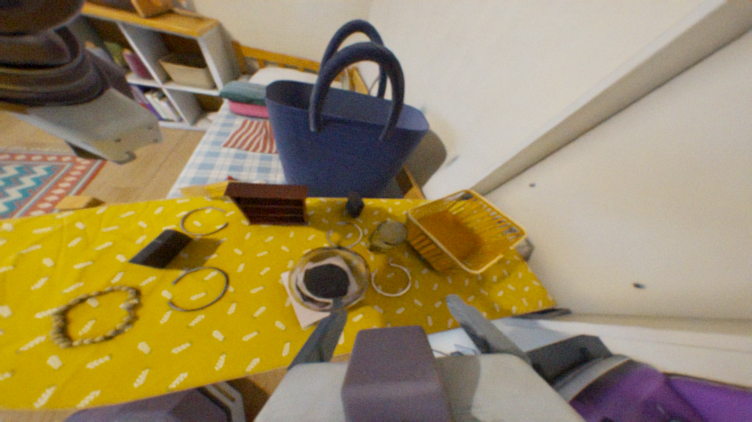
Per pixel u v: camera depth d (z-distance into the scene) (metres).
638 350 0.258
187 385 0.170
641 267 0.248
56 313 0.176
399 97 0.364
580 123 0.275
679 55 0.199
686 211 0.217
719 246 0.200
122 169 1.201
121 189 1.114
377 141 0.482
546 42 0.350
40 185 1.020
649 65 0.206
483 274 0.319
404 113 0.598
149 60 1.165
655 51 0.194
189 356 0.181
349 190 0.665
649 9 0.244
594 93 0.235
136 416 0.487
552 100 0.343
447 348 0.625
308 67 1.520
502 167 0.359
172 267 0.225
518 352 0.094
